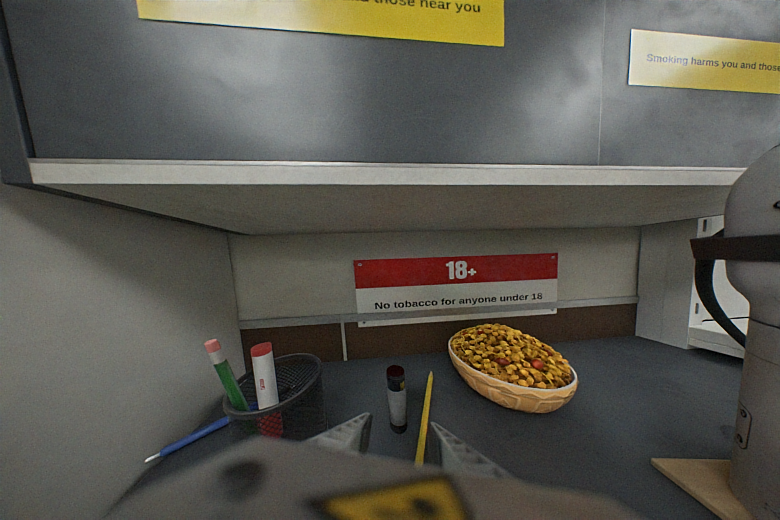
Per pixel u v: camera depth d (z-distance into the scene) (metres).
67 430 0.121
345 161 0.113
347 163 0.111
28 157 0.096
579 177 0.127
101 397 0.137
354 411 0.198
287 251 0.285
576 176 0.126
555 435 0.163
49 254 0.119
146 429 0.162
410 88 0.113
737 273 0.107
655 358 0.277
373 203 0.150
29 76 0.095
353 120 0.111
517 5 0.115
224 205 0.141
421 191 0.128
